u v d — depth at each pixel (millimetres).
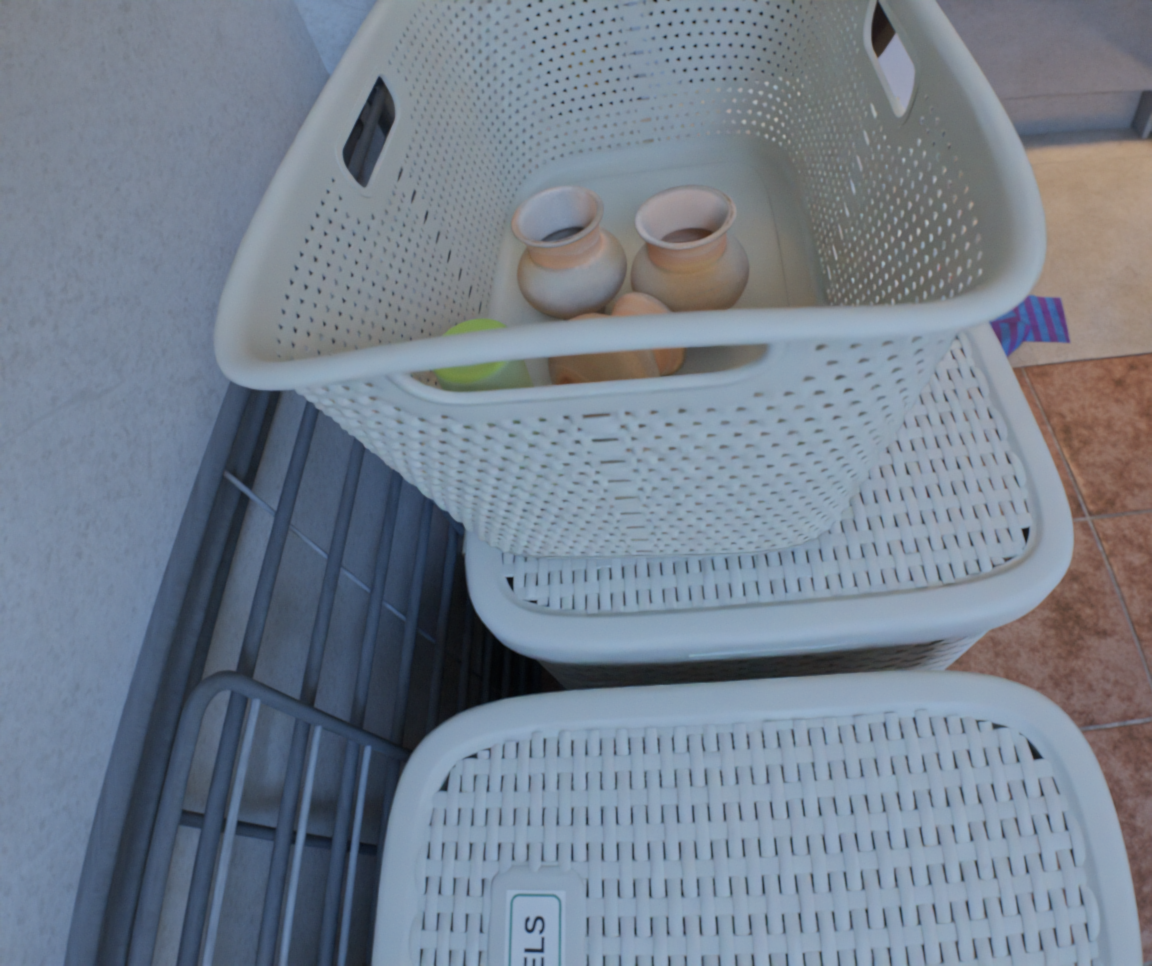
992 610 417
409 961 379
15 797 309
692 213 535
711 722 420
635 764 415
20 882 300
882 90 410
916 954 329
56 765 338
